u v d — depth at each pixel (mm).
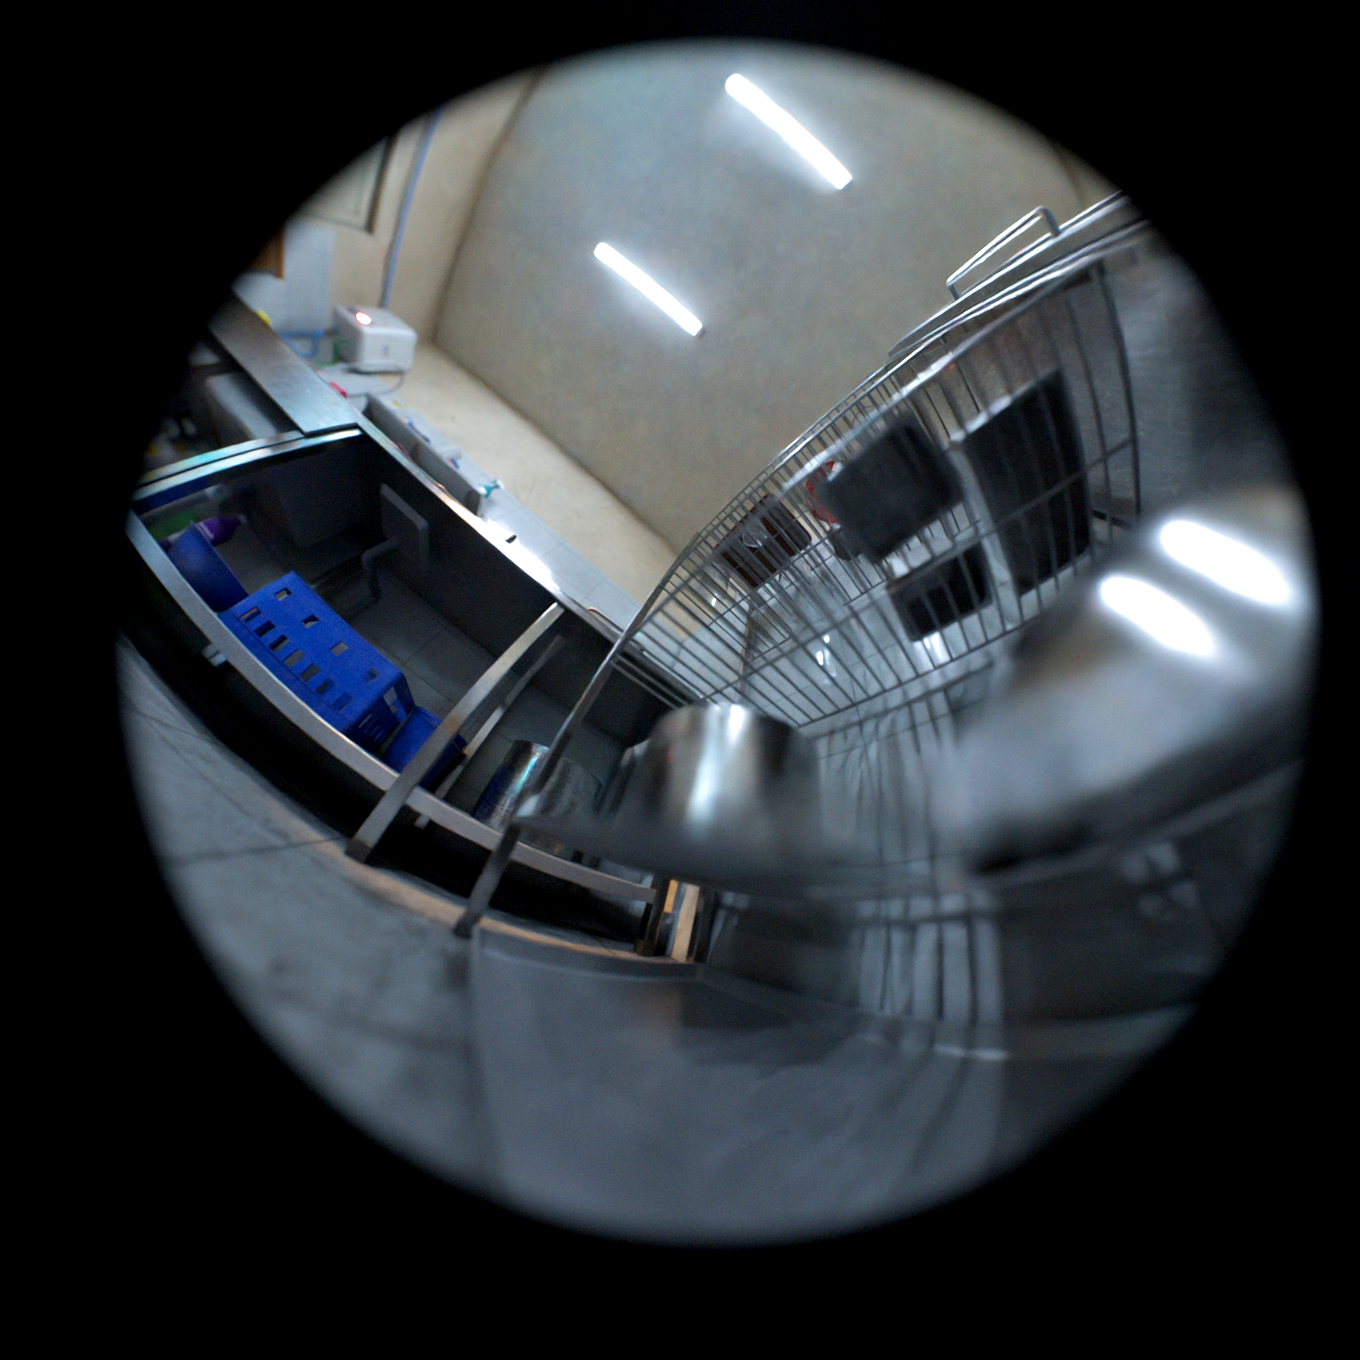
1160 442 142
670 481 2349
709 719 352
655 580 2310
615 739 1393
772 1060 145
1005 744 116
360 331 672
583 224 950
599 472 2360
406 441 986
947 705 461
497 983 165
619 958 320
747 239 1020
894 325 1235
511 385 1817
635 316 1447
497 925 323
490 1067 56
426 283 975
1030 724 100
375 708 435
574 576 1695
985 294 239
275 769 250
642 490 2438
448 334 1432
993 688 153
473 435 1495
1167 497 169
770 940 398
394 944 132
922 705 505
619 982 281
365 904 156
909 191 598
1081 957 114
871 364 1457
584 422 2049
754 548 1215
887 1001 220
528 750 676
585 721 1321
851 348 1416
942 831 338
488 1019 89
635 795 314
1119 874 132
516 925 365
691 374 1726
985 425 234
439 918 237
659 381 1783
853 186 662
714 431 2010
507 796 587
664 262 1167
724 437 2032
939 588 481
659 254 1127
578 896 878
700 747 321
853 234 886
